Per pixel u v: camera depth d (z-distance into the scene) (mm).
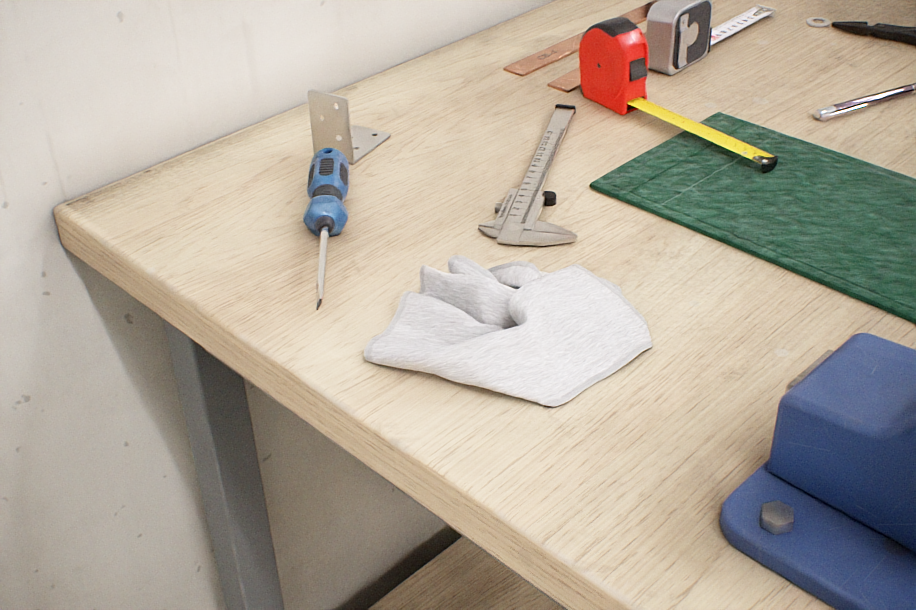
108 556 1096
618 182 895
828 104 1009
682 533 595
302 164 944
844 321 743
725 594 561
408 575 1497
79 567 1074
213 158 957
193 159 957
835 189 876
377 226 859
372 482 1358
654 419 669
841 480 572
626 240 832
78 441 1014
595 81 1012
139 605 1153
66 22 849
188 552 1175
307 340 743
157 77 925
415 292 785
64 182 901
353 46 1063
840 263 792
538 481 630
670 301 768
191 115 963
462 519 640
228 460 1024
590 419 671
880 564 555
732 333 736
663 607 555
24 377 947
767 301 764
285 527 1273
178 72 937
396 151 958
